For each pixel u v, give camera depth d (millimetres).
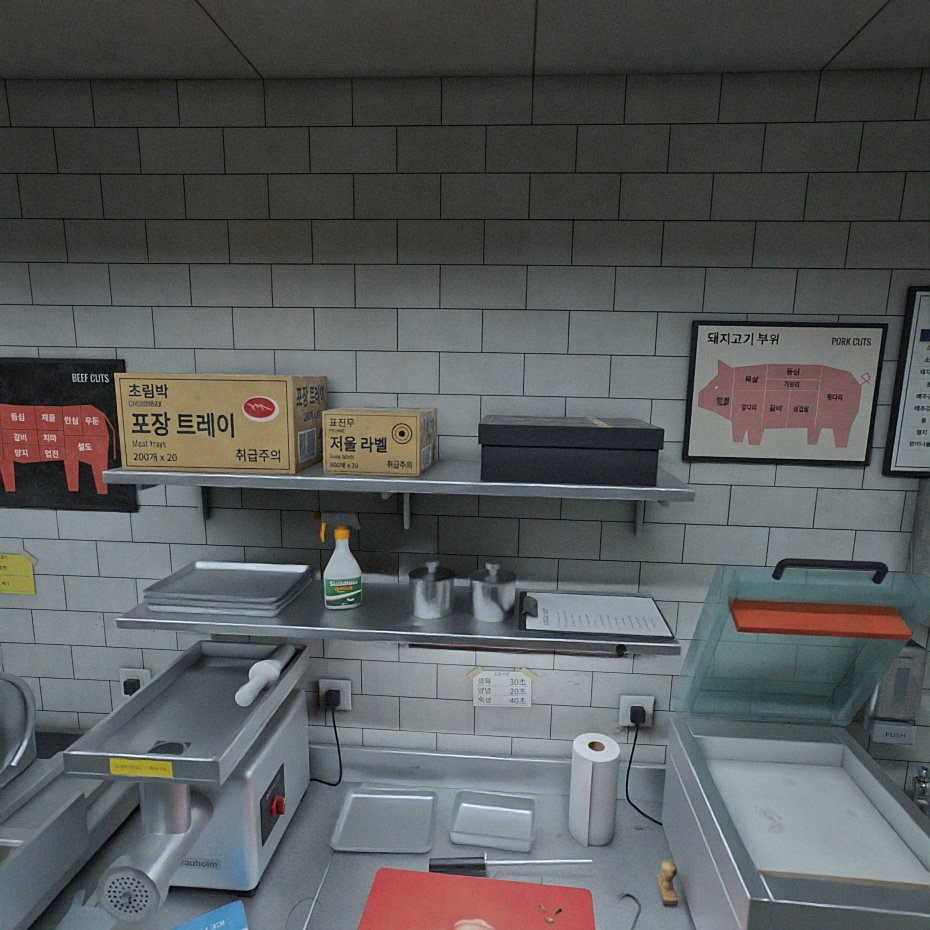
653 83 1253
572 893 1226
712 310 1326
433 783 1565
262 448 1181
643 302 1333
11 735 1414
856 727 1479
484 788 1558
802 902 908
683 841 1251
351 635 1214
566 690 1515
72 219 1387
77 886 1256
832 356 1314
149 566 1533
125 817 1413
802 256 1293
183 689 1295
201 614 1272
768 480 1385
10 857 1030
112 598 1556
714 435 1362
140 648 1577
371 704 1559
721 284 1315
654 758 1532
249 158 1336
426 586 1259
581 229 1315
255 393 1162
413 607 1284
